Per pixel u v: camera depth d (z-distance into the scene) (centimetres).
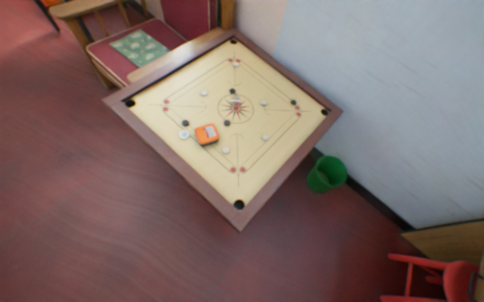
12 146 142.2
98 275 121.5
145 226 135.0
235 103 108.9
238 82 118.8
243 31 143.4
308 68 129.1
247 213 87.9
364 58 105.6
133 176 146.3
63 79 167.8
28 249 121.9
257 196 91.7
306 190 164.0
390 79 104.1
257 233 144.7
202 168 94.6
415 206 143.4
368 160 144.0
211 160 96.9
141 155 153.2
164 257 129.8
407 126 113.1
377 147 133.0
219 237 139.6
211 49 124.3
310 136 109.6
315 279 139.2
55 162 142.0
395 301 130.4
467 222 120.1
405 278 149.7
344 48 108.6
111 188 140.8
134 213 137.0
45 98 159.0
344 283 141.3
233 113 109.6
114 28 198.0
